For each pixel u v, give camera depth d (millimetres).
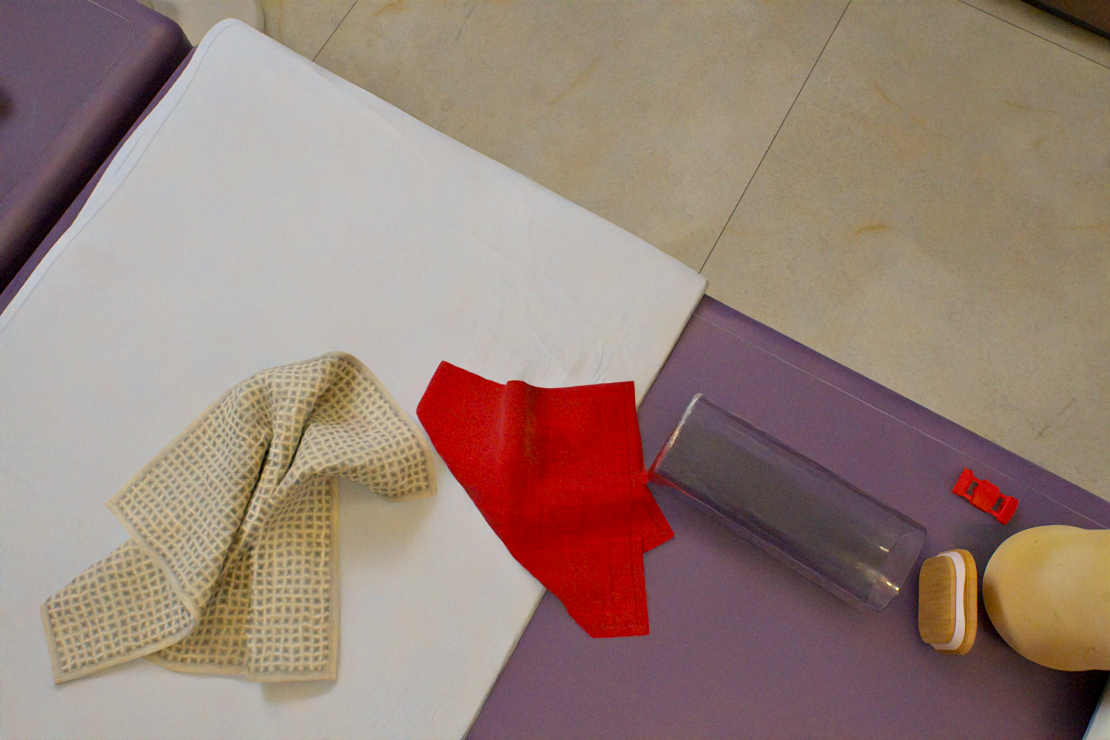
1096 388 1544
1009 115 1685
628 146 1658
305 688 755
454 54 1707
